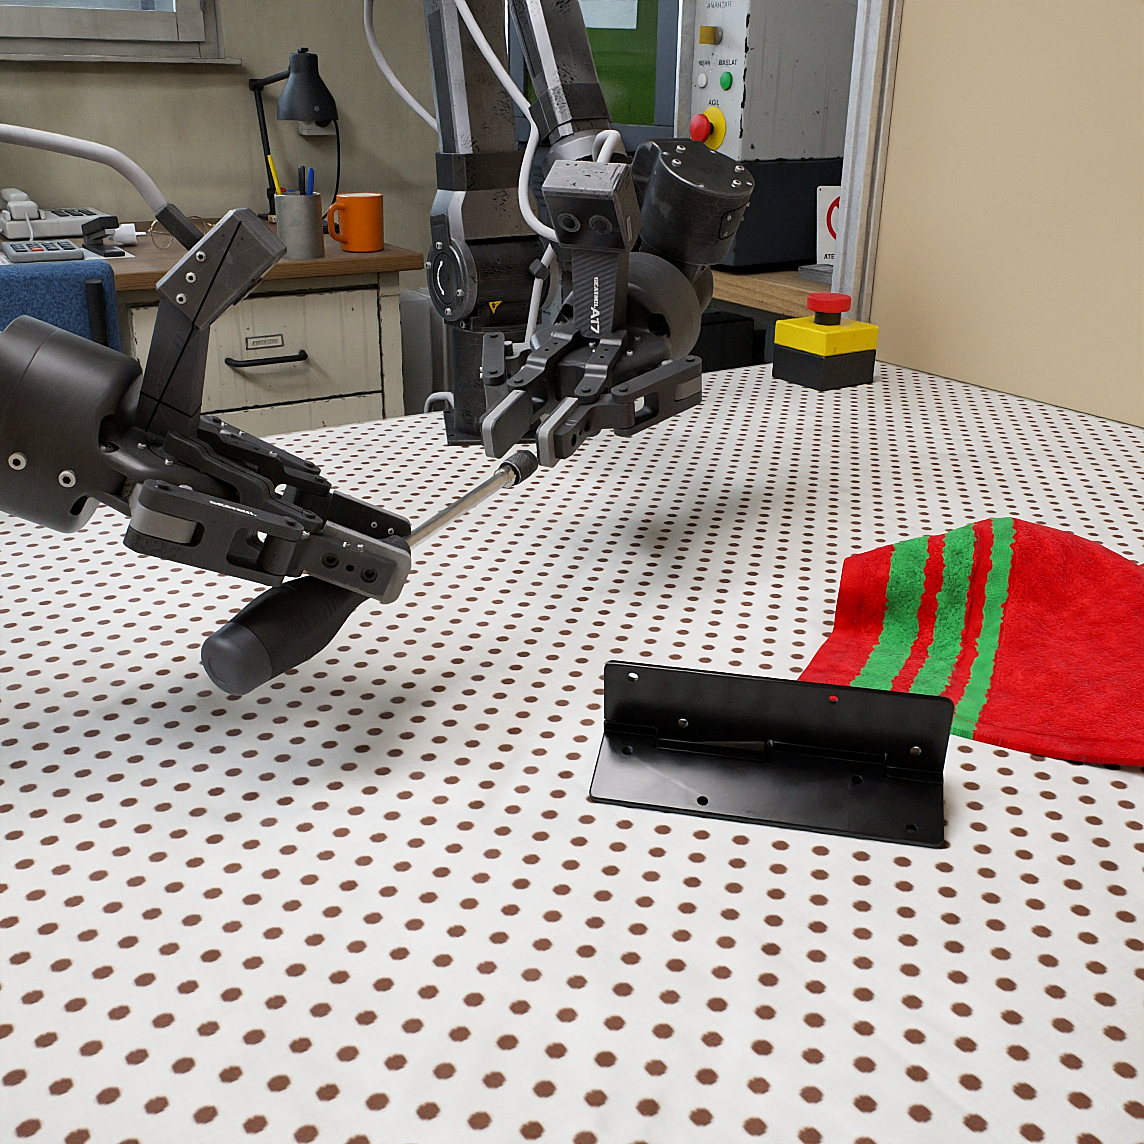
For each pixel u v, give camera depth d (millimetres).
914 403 1054
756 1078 338
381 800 465
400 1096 330
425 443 921
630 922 400
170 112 2422
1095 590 581
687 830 449
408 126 2693
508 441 611
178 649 586
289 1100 328
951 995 369
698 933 395
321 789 472
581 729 518
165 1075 336
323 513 517
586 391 610
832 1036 353
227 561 436
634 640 601
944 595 586
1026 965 382
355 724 520
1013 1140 319
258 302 1969
